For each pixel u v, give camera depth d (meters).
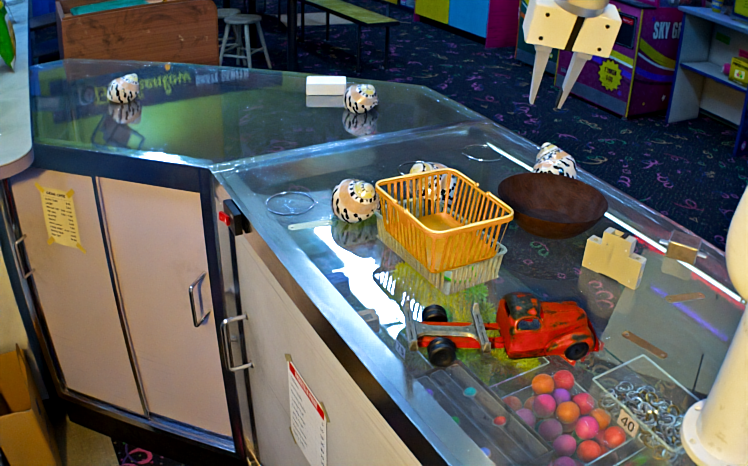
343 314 0.825
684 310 2.450
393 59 5.549
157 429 1.629
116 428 1.744
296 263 0.924
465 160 3.677
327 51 5.724
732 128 4.549
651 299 2.517
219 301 1.332
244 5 7.172
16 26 2.297
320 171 1.280
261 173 1.216
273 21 6.866
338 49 5.799
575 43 0.819
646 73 4.333
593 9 0.765
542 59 0.861
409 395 0.700
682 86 4.385
